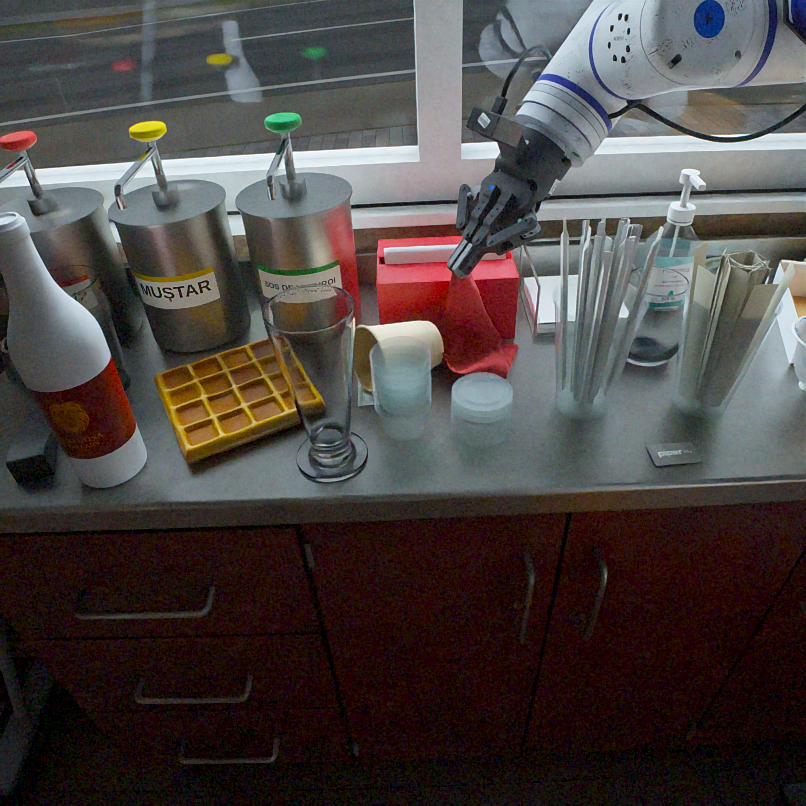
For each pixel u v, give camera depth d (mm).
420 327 748
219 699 886
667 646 883
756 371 760
